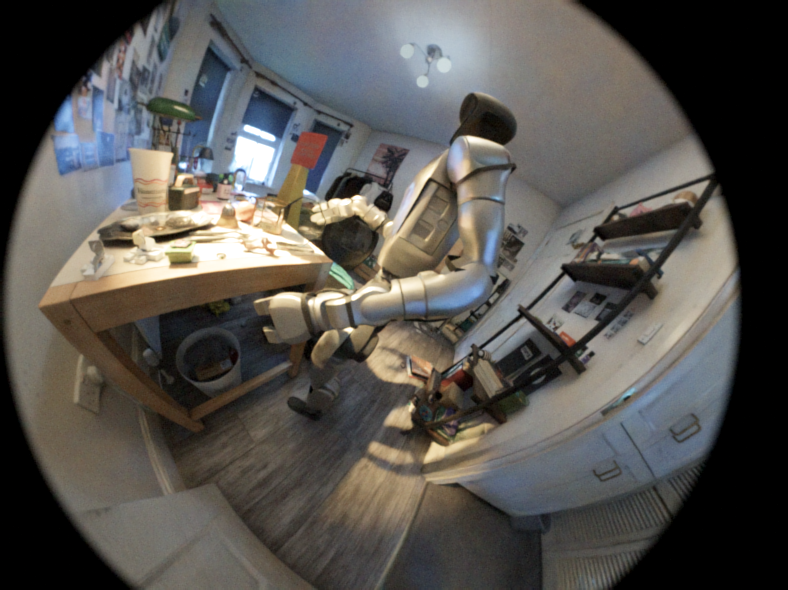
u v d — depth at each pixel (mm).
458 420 735
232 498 262
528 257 1424
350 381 989
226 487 281
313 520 324
